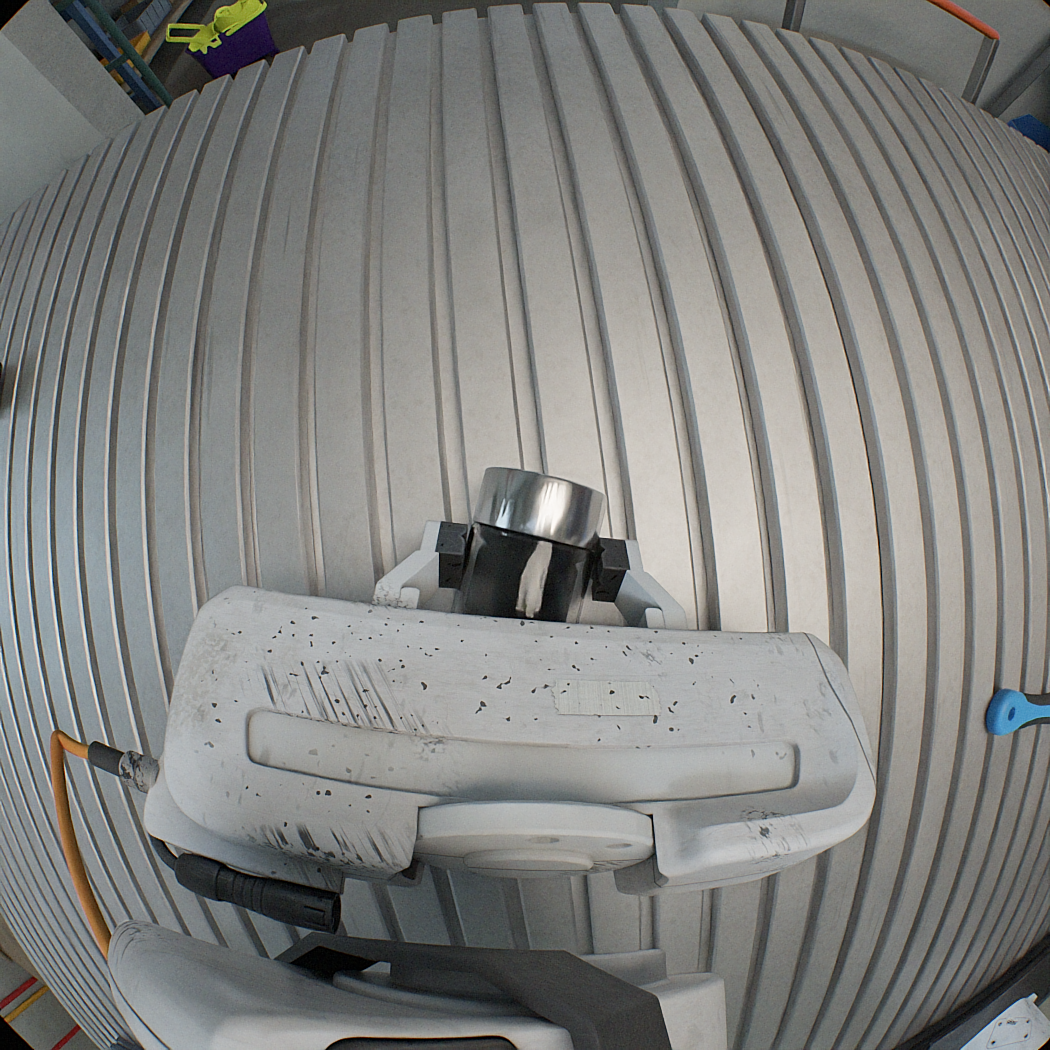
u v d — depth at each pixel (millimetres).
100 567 212
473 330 217
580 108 224
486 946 202
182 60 1162
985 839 201
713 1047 53
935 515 212
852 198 222
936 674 209
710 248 231
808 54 230
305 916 85
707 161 222
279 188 222
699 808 106
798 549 212
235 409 215
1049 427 215
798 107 228
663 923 202
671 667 138
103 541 212
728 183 221
